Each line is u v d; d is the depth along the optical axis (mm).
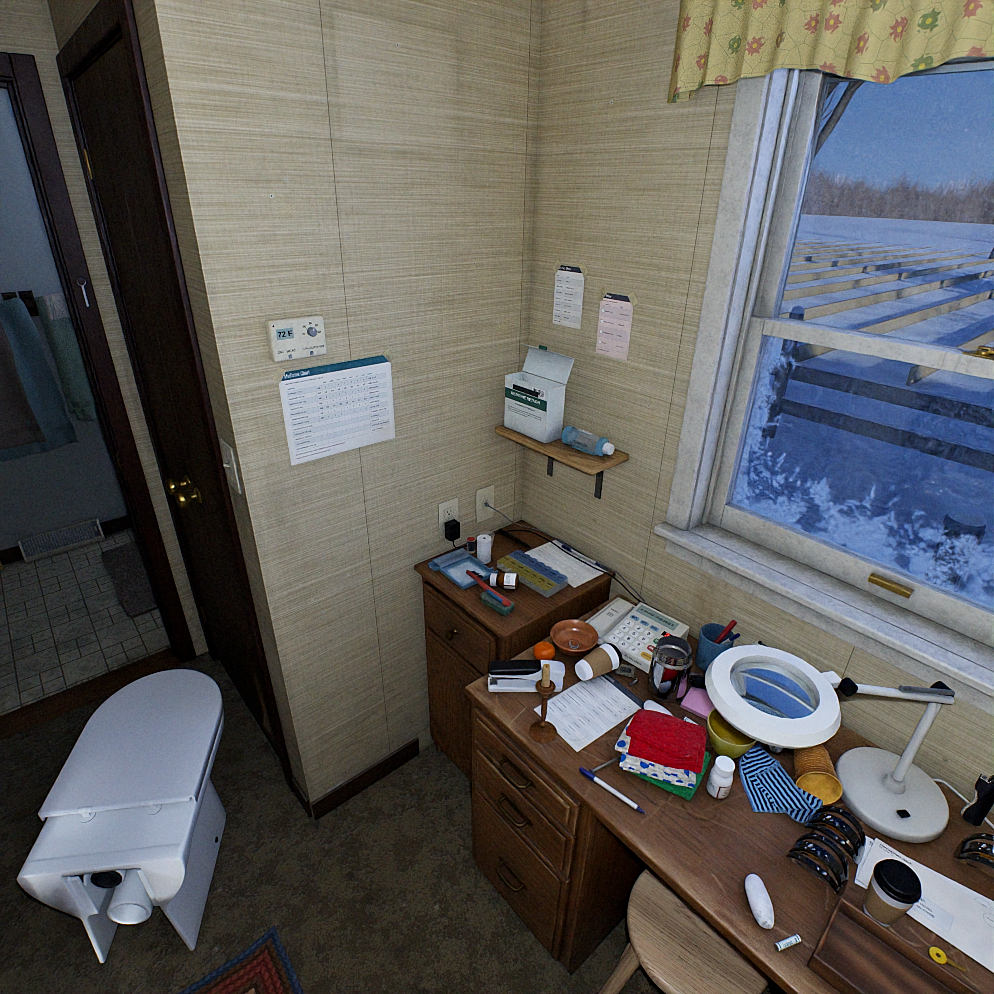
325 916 1566
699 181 1174
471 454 1700
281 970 1442
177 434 1708
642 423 1462
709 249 1201
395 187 1260
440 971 1457
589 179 1371
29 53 1482
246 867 1677
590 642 1470
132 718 1606
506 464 1814
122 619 2645
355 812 1842
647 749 1149
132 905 1437
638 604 1552
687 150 1174
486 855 1534
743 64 931
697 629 1518
